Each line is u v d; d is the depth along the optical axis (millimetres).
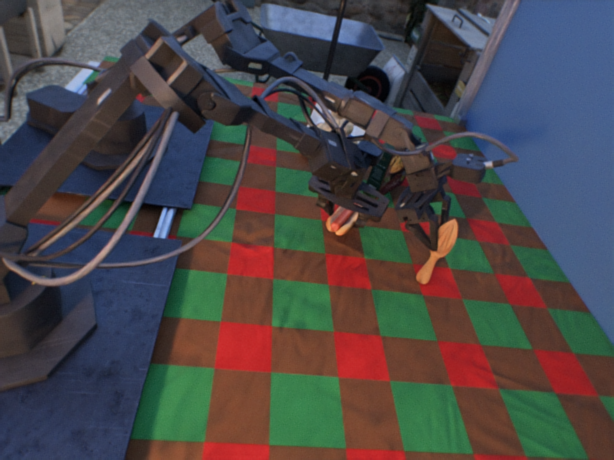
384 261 840
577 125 946
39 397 498
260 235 825
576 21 990
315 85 681
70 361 537
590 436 636
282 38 2814
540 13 1123
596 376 727
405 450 564
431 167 689
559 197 972
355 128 1245
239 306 687
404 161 685
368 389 621
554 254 965
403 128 667
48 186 451
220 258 758
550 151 1020
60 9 3088
